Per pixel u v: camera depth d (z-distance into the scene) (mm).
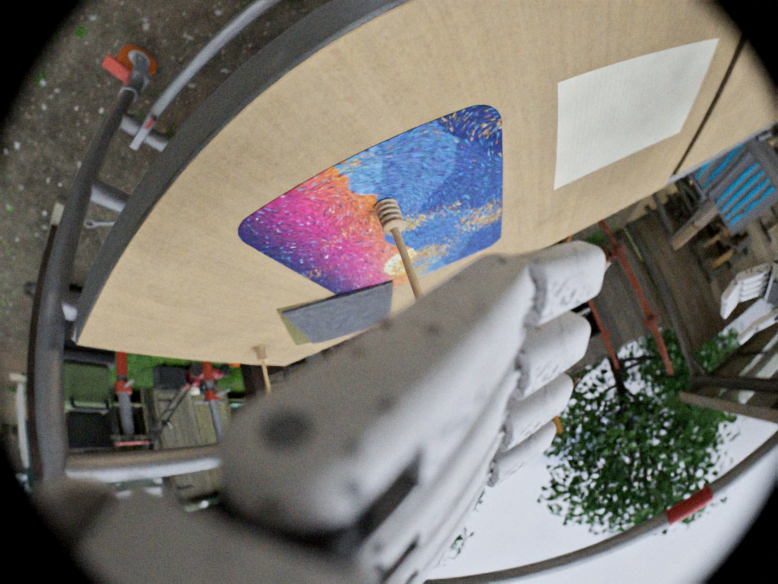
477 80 161
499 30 127
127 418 894
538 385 64
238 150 156
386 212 246
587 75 165
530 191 311
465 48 137
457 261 430
